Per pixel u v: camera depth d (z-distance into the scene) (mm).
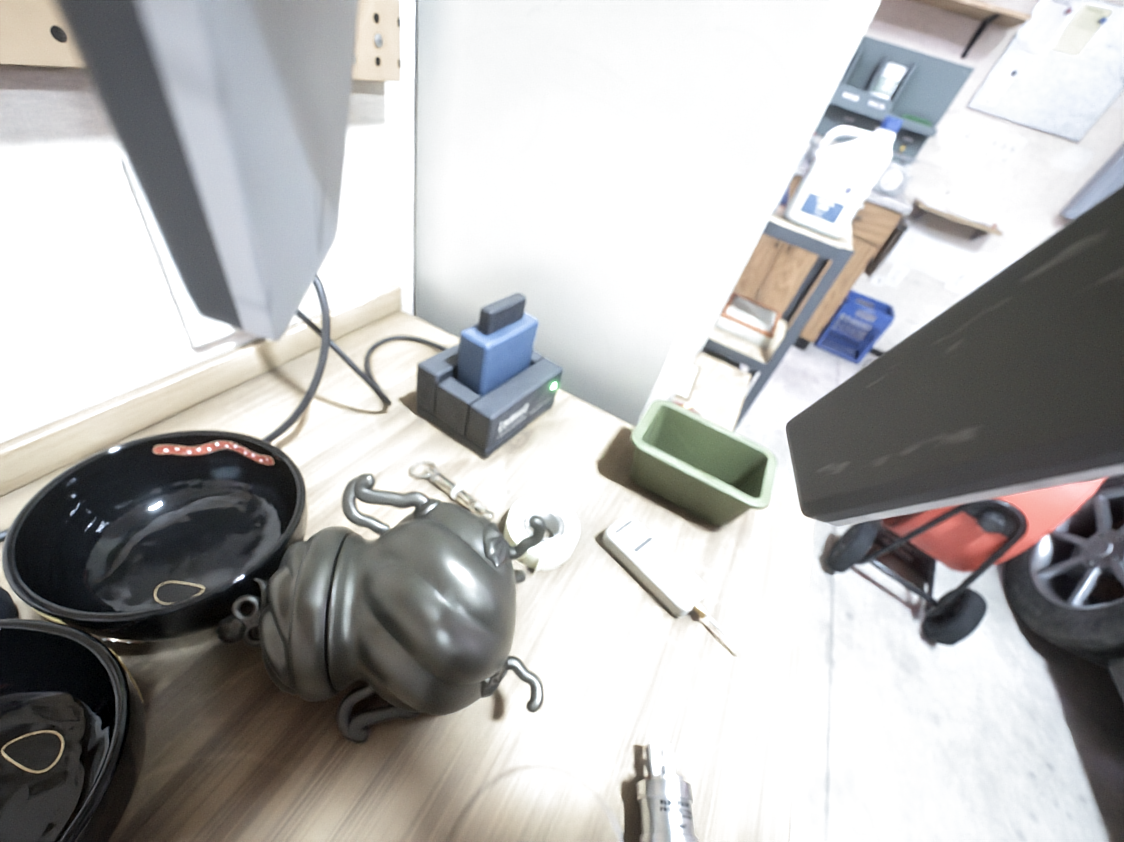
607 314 464
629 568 351
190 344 355
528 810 236
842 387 77
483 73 390
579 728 269
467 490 374
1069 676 1551
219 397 382
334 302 462
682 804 231
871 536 1510
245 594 234
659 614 335
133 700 187
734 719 294
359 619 208
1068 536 1651
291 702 245
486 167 435
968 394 59
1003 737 1331
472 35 378
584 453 439
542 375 427
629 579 350
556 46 357
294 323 431
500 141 416
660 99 347
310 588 202
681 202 379
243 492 304
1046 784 1261
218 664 250
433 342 496
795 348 2950
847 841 1051
